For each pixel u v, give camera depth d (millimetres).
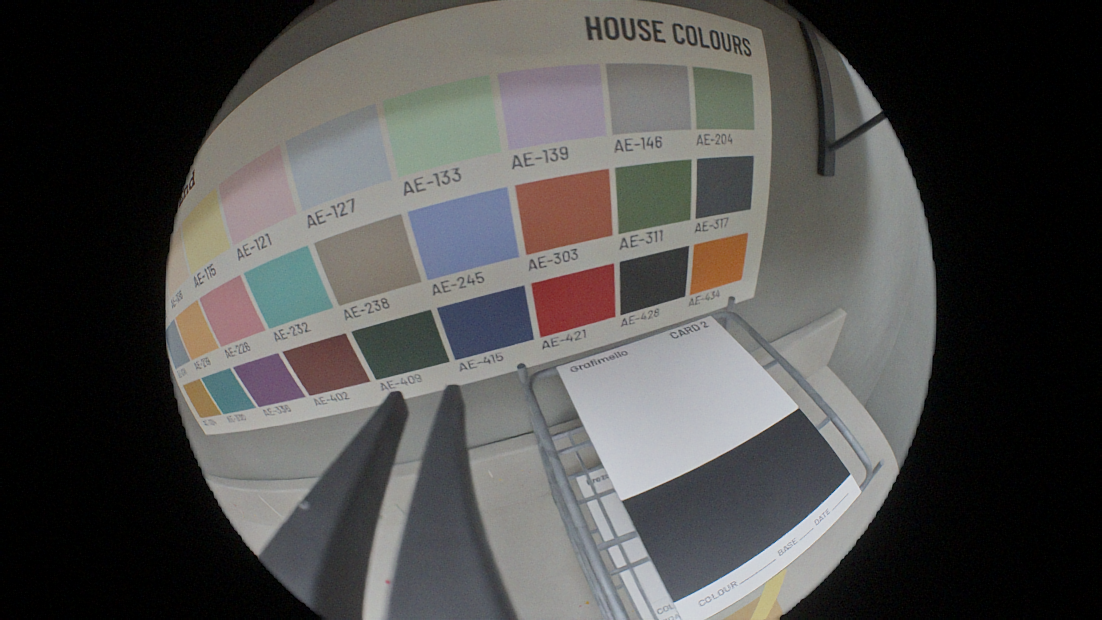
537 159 210
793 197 282
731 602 104
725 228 276
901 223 393
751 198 268
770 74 210
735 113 223
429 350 260
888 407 713
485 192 213
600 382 235
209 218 151
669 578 126
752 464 166
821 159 259
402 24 142
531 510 364
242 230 169
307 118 153
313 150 165
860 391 712
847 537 214
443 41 156
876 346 593
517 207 223
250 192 160
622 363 246
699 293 305
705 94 210
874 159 291
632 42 181
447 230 218
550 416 336
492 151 200
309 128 157
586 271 262
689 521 149
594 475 334
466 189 208
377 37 142
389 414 91
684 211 257
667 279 286
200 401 210
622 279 274
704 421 197
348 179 182
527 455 327
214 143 123
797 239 312
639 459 185
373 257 212
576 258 254
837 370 532
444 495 60
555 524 347
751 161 249
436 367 269
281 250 188
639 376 234
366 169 183
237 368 214
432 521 53
